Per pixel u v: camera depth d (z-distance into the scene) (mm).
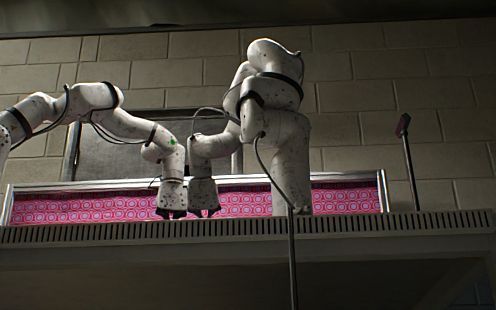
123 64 3114
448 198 2624
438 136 2784
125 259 1196
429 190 2648
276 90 1409
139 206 2538
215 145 1739
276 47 1510
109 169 2818
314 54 3072
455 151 2739
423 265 1410
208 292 1632
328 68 3021
